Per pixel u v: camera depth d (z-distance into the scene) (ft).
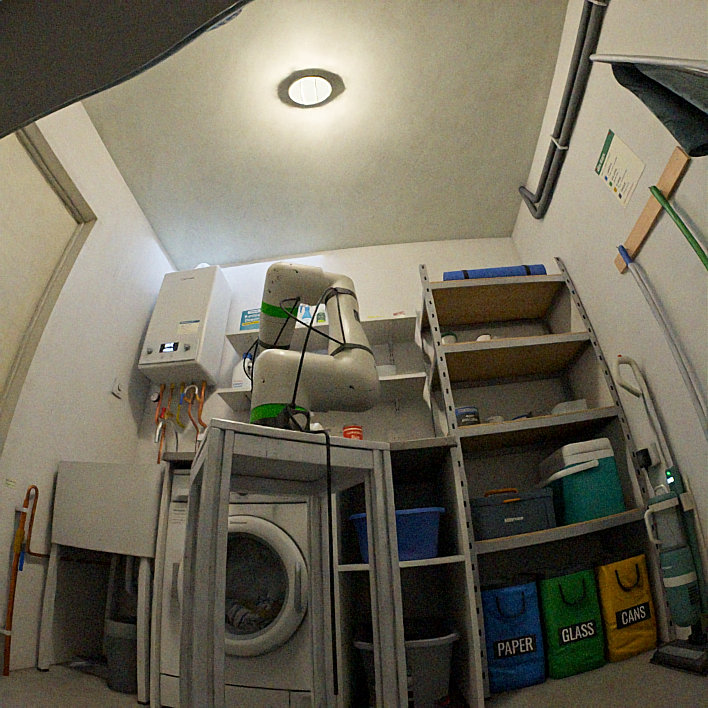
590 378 5.388
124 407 6.134
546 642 3.413
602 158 4.261
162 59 0.774
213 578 1.522
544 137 5.764
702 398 3.006
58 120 4.350
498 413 6.081
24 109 0.763
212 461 1.779
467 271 6.149
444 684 2.949
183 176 6.442
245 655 2.989
